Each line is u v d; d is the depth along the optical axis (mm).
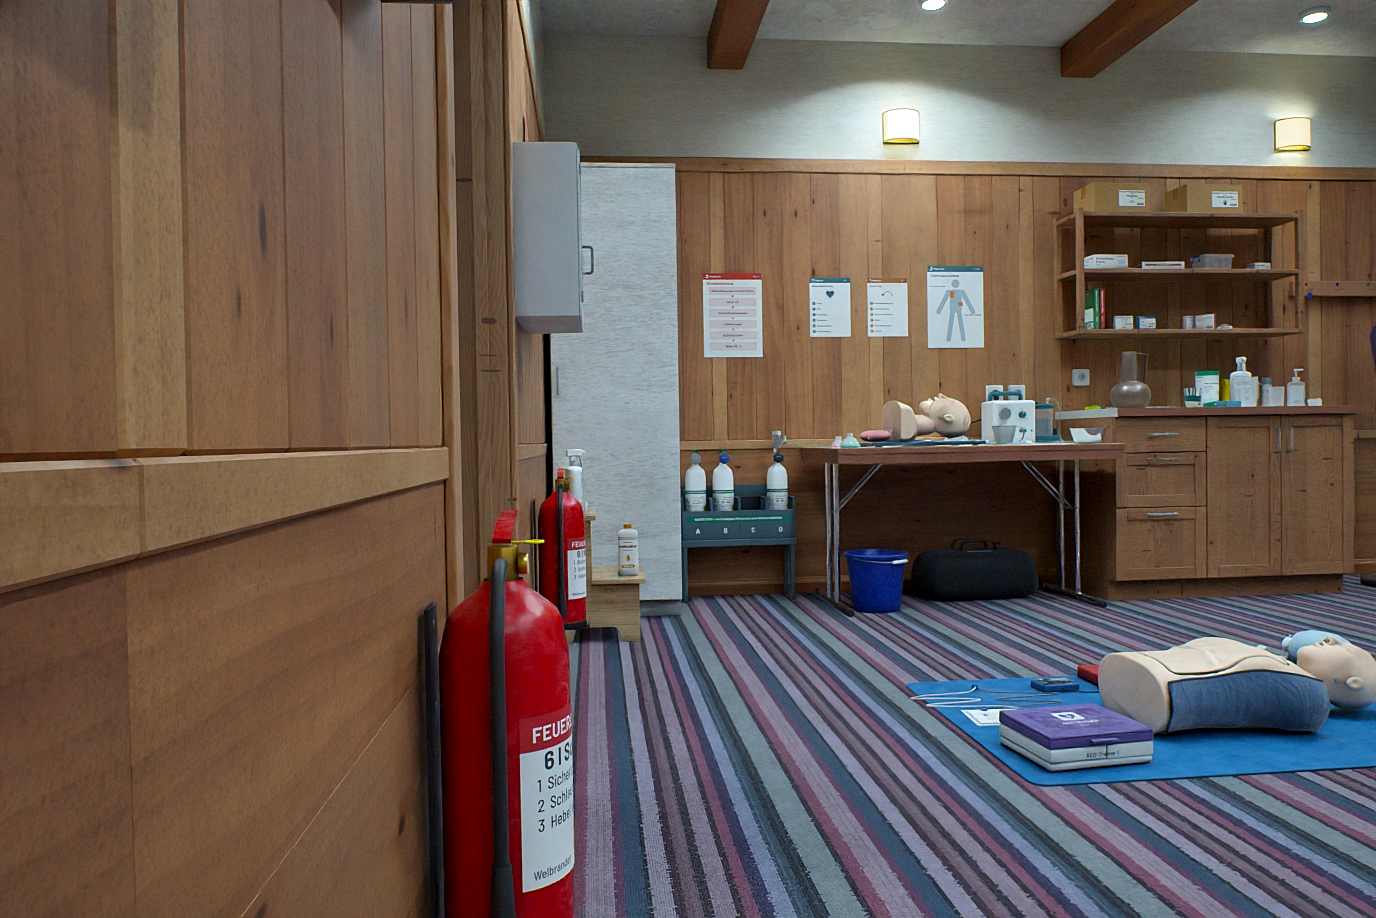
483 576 2408
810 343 4909
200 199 523
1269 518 4530
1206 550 4505
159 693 463
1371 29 4832
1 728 339
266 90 633
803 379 4908
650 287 4241
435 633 1176
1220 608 4274
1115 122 5049
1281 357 5163
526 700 1103
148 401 457
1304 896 1615
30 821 355
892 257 4943
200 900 505
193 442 508
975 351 4995
